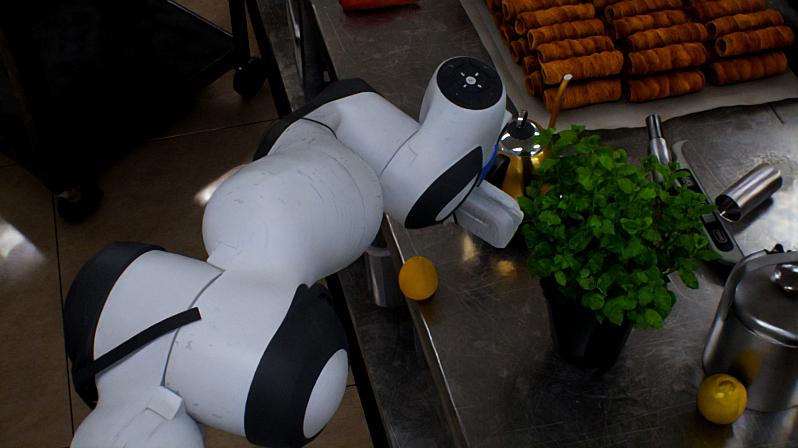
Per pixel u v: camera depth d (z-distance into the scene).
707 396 1.482
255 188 0.849
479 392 1.554
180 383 0.804
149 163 3.050
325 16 2.110
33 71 2.514
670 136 1.900
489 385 1.562
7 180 3.003
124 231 2.885
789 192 1.773
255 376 0.786
